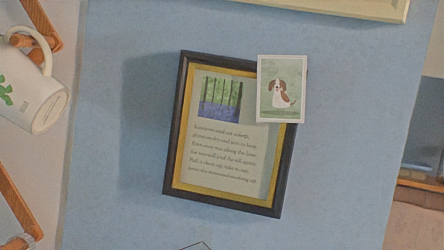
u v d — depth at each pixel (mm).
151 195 687
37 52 673
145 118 673
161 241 693
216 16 636
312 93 627
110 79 675
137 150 682
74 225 715
